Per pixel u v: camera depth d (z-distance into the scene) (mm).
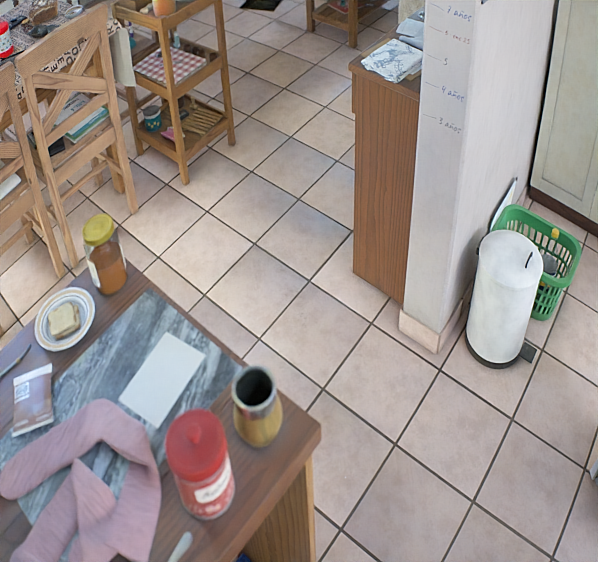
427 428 1985
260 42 3950
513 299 1912
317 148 3074
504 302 1932
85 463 884
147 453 865
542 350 2163
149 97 3155
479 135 1758
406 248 2185
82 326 1049
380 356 2197
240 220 2733
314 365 2187
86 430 908
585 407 1975
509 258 1932
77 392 974
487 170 1970
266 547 1400
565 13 2109
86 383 987
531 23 1908
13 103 2005
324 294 2412
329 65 3674
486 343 2076
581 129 2316
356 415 2041
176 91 2651
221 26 2731
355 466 1911
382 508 1808
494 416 1993
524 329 2039
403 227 2145
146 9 2549
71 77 2203
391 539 1738
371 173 2130
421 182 1857
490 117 1802
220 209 2793
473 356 2161
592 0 1997
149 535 799
